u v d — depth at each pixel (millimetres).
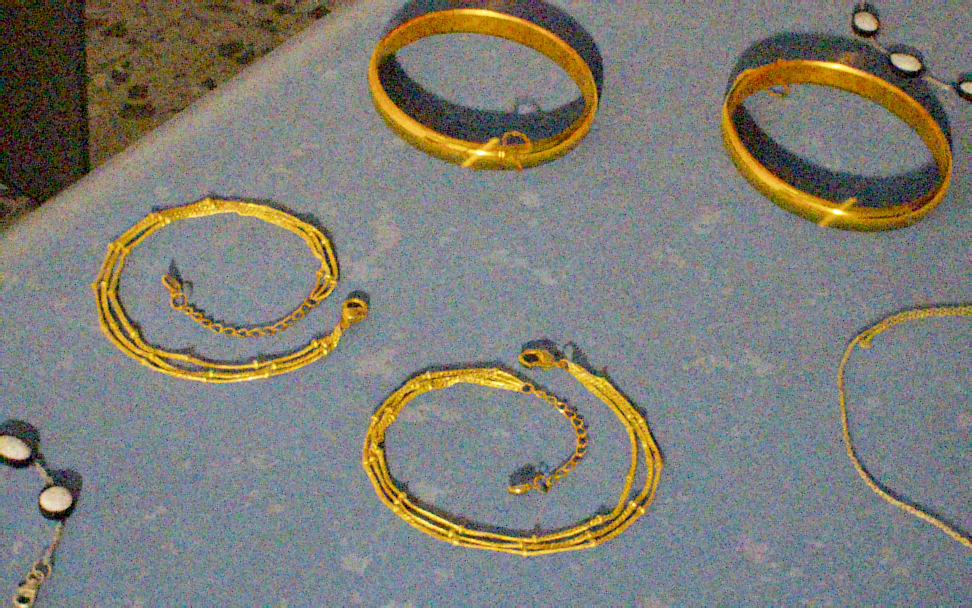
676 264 523
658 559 451
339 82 567
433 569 444
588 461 471
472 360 492
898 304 519
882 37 605
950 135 573
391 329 497
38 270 502
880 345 507
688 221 536
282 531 448
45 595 429
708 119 568
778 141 564
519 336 499
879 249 534
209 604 432
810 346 505
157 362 481
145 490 453
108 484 454
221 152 541
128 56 1367
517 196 537
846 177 555
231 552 443
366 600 436
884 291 522
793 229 537
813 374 498
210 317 495
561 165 548
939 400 494
